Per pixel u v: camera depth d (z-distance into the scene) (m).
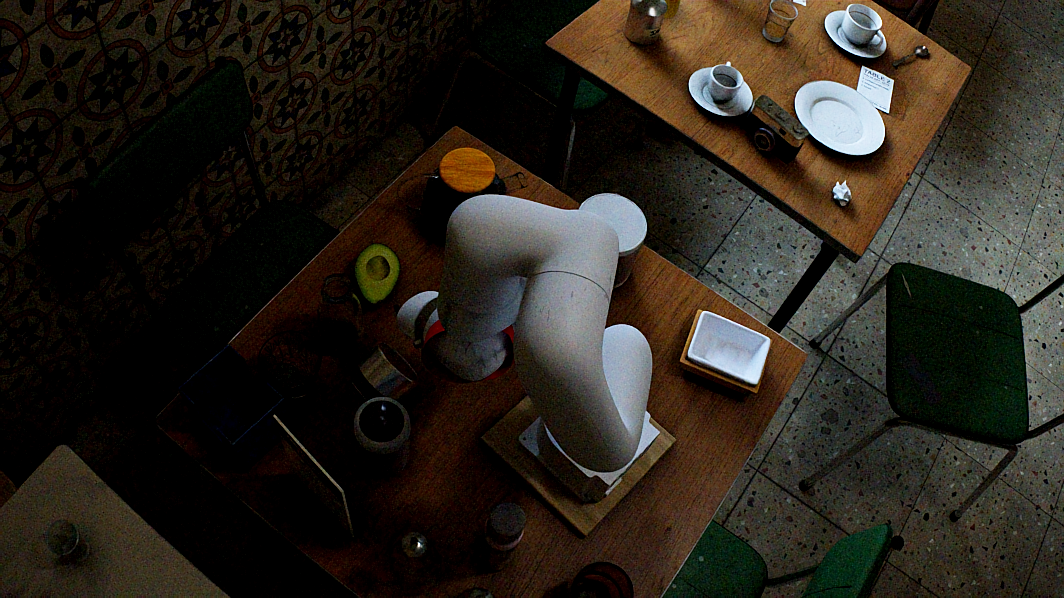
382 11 1.993
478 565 1.108
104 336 1.791
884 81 1.684
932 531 1.979
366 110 2.221
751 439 1.243
